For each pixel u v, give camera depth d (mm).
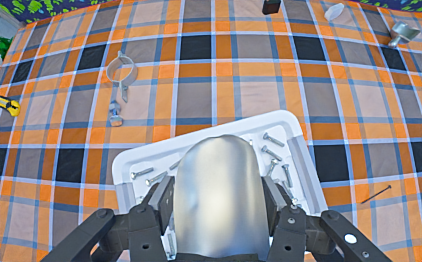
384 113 414
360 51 465
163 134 416
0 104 443
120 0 544
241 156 142
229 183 141
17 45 528
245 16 500
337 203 365
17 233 359
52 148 415
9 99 446
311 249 82
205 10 511
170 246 230
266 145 268
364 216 353
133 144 412
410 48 471
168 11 515
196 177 145
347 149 394
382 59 458
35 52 509
